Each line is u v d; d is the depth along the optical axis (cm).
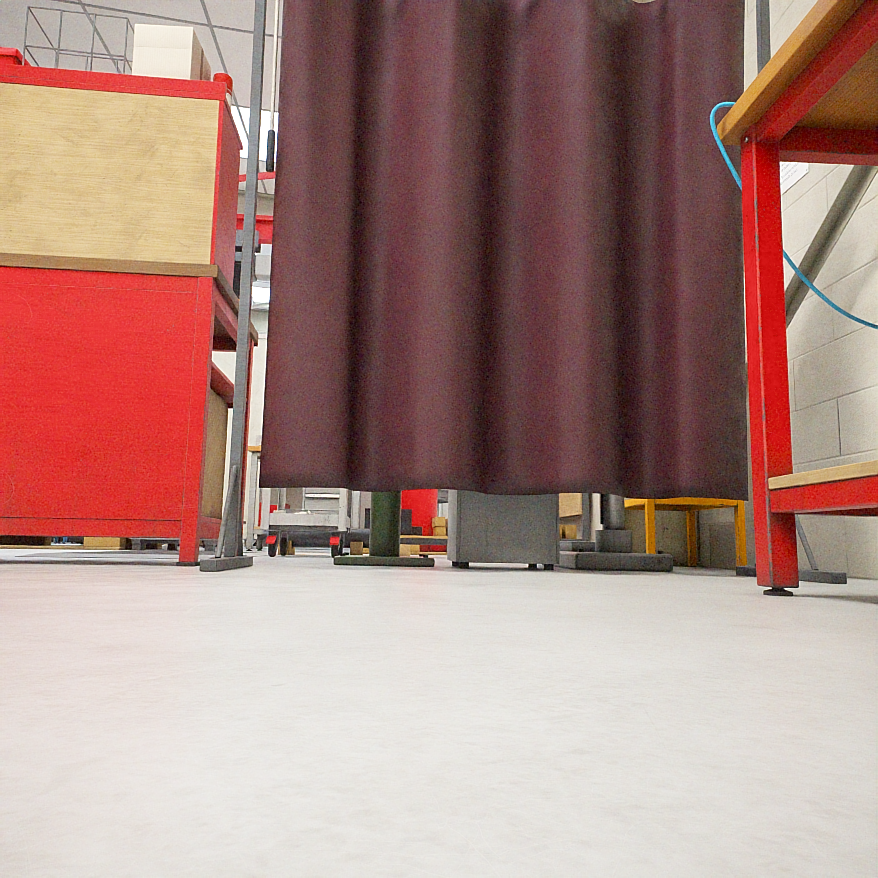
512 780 22.7
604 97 220.0
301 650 48.9
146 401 214.0
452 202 209.3
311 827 18.7
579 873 16.4
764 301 131.6
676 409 213.6
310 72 213.8
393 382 214.9
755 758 25.9
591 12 220.4
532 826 19.0
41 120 223.4
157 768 23.3
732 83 223.5
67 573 154.7
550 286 215.8
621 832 18.8
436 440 200.0
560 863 16.9
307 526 365.6
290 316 206.7
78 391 212.9
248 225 210.7
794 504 119.0
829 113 133.8
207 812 19.6
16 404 211.1
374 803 20.4
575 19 222.3
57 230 219.1
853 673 45.2
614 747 26.7
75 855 16.9
